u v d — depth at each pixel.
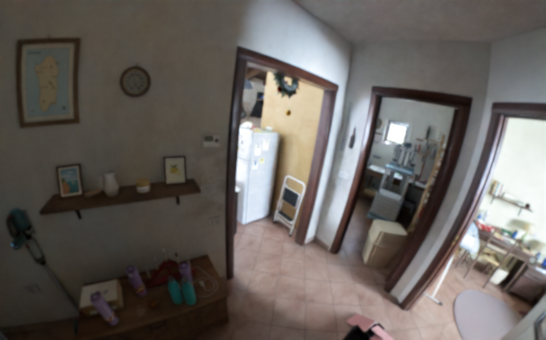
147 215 1.005
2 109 0.315
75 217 0.702
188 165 1.092
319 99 2.034
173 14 0.712
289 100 2.449
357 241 2.532
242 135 2.309
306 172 2.339
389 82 1.465
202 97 1.004
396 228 1.868
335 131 1.973
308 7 1.145
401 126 3.685
